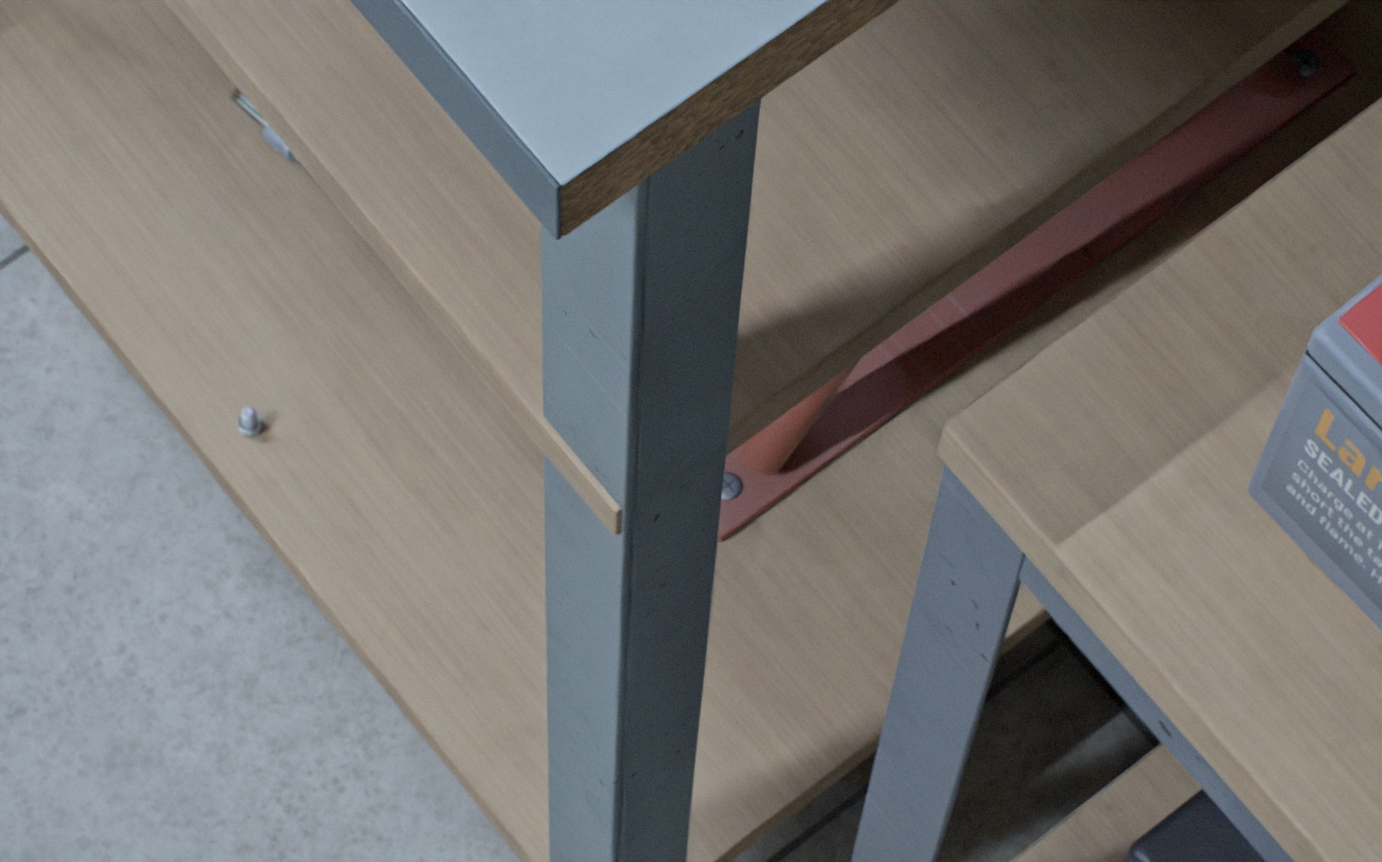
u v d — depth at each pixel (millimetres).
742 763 1428
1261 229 928
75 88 1527
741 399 1026
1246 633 889
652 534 1045
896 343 1488
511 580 1453
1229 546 897
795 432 1439
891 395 1479
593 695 1173
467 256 1040
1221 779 907
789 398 1035
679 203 864
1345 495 857
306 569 1453
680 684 1184
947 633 1014
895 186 1050
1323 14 1087
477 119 812
